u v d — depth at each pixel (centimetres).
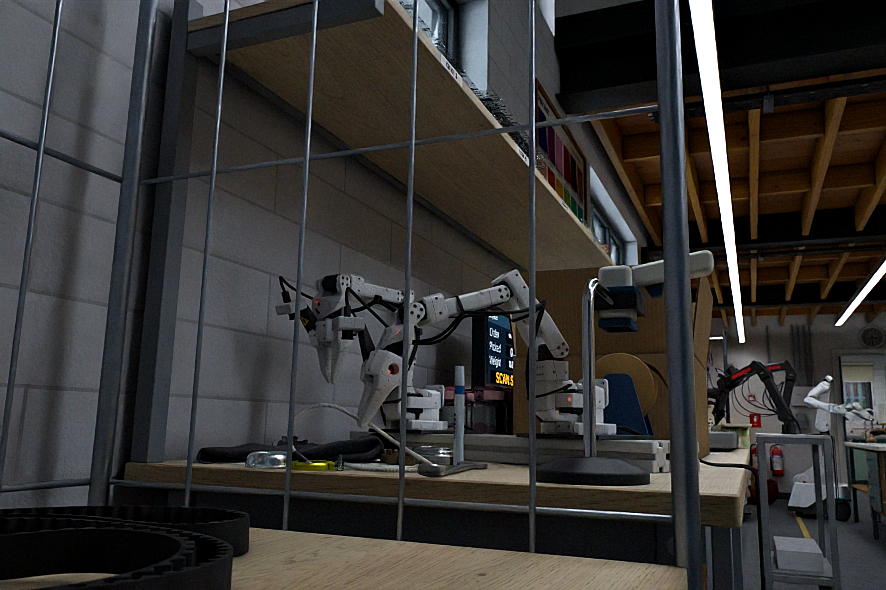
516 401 141.3
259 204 123.9
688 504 56.9
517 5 279.9
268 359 123.8
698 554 56.4
